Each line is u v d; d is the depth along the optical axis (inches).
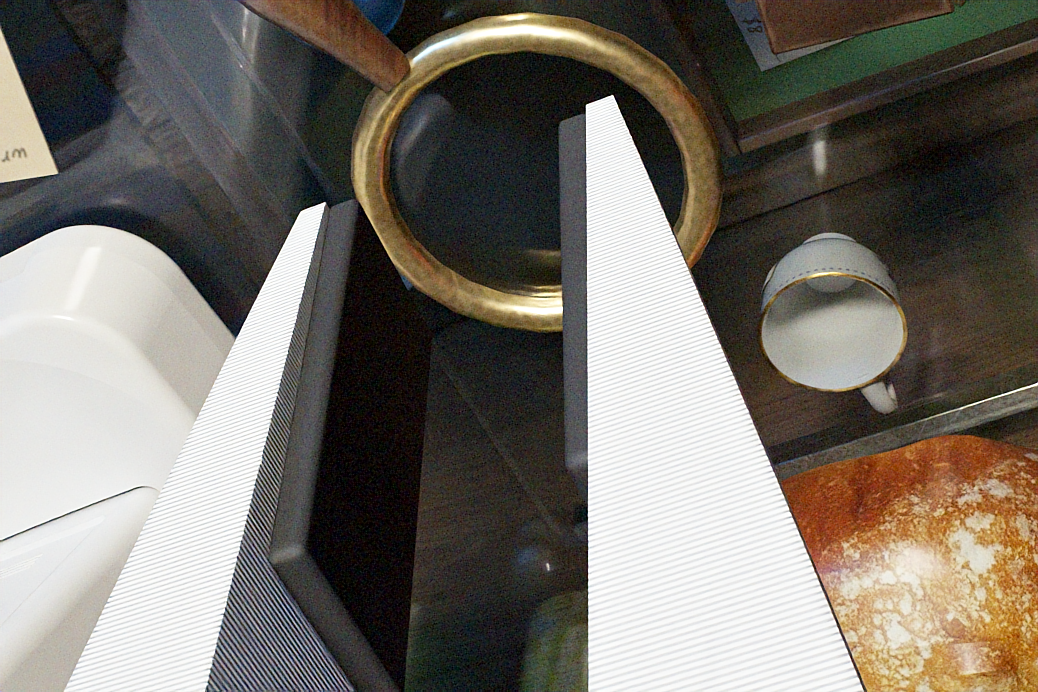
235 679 3.04
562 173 4.00
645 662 2.55
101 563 14.68
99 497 15.88
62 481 15.82
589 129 4.07
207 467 3.53
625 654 2.58
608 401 3.14
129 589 3.27
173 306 15.25
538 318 15.24
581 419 3.26
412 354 4.34
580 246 3.73
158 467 15.47
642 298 3.37
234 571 3.18
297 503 3.42
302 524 3.37
